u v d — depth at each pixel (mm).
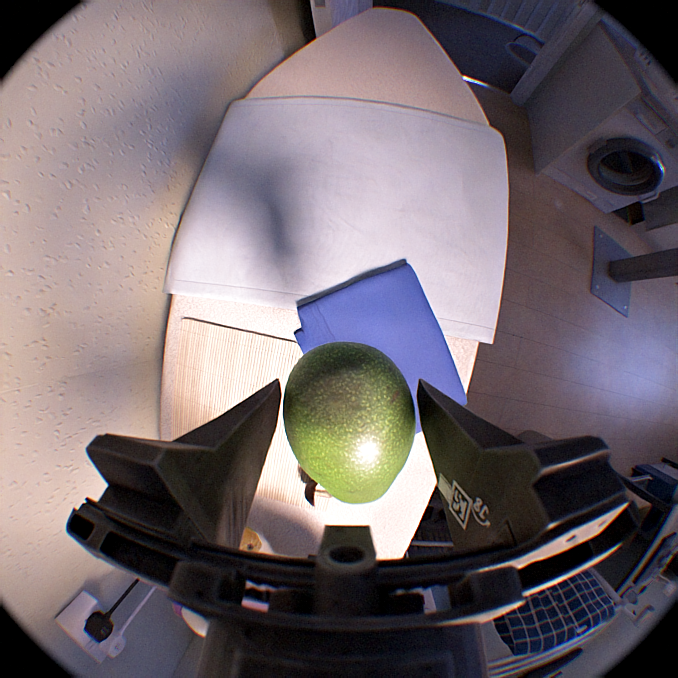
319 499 309
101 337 267
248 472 90
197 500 60
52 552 139
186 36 173
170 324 308
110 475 51
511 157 1066
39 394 170
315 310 287
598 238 1048
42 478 160
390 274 278
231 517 76
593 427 1137
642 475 952
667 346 1052
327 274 293
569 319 1111
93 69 97
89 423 253
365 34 261
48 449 178
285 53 434
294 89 277
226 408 307
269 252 294
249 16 242
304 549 321
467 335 286
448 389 286
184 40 176
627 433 1121
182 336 304
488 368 1154
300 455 113
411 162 278
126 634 209
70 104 102
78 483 221
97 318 254
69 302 204
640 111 292
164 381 314
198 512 59
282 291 296
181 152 310
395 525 311
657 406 1088
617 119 418
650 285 1041
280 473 309
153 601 341
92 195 192
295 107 278
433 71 263
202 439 74
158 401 420
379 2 979
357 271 291
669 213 640
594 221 1054
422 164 277
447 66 260
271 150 285
